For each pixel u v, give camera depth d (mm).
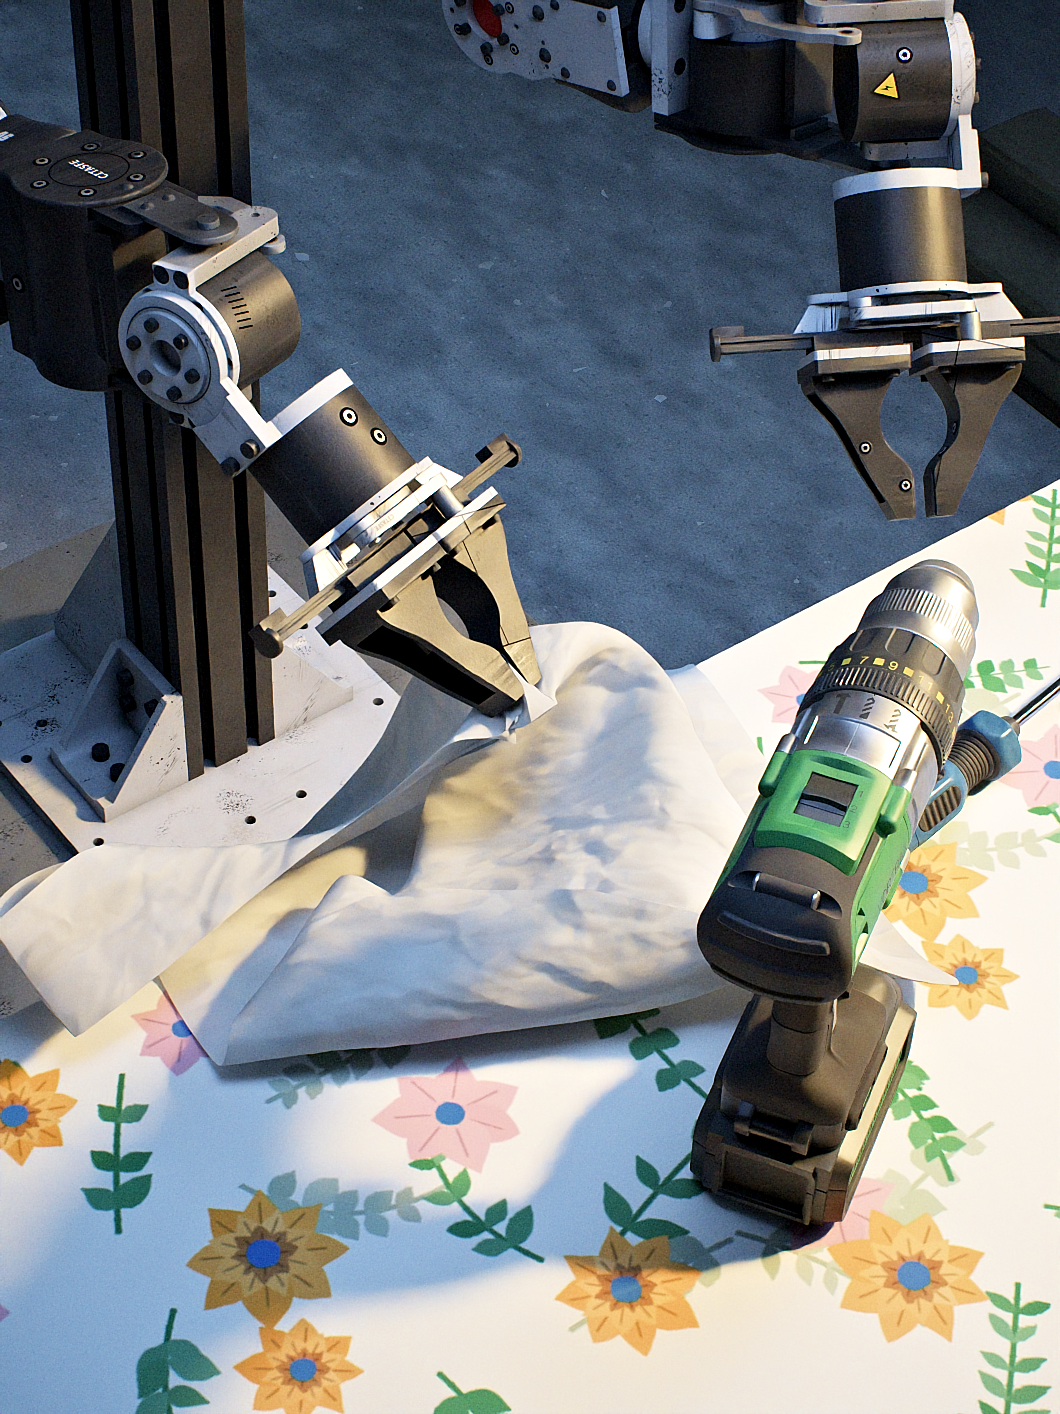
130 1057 1244
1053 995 1281
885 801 1053
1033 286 2758
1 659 1821
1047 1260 1186
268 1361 1144
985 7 3252
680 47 1403
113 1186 1198
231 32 1434
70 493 2654
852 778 1054
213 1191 1198
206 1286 1166
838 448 2728
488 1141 1219
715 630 2556
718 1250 1185
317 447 1217
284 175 2997
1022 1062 1255
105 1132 1216
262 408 2743
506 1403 1134
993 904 1316
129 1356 1143
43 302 1276
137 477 1623
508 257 2913
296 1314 1159
